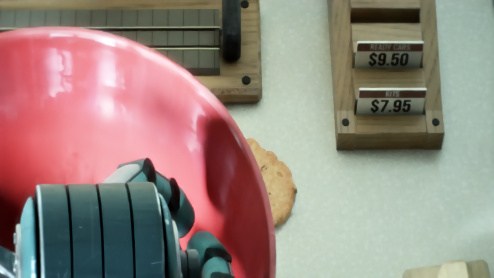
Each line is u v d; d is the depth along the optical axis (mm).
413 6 1011
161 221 563
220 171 844
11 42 853
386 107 989
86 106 885
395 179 986
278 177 976
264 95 1020
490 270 949
